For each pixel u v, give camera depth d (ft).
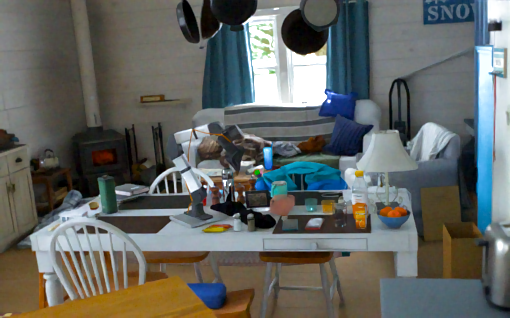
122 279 9.792
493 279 4.580
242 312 8.235
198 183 9.470
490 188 10.306
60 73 22.174
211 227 8.912
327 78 21.447
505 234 4.554
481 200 11.223
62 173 20.663
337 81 21.411
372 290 11.998
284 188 10.315
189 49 22.472
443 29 20.447
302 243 8.511
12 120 19.124
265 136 21.103
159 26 22.508
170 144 9.278
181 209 10.337
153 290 6.539
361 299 11.615
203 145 20.231
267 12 21.493
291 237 8.522
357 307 11.276
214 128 9.155
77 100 23.374
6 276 14.391
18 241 17.106
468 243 10.729
